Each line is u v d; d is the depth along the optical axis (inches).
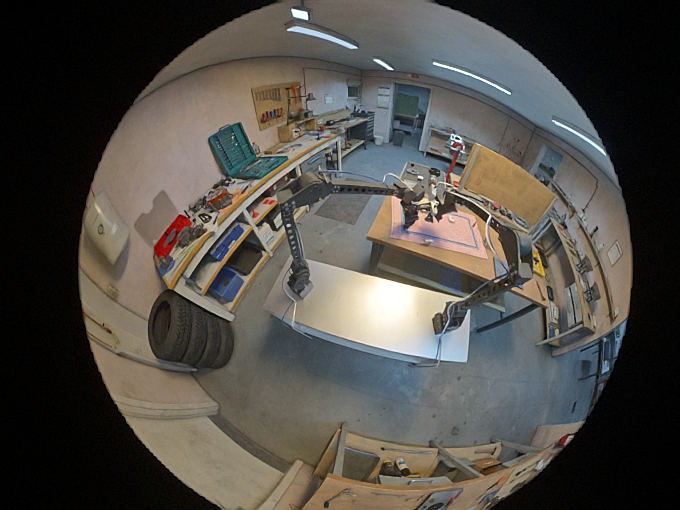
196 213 41.79
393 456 26.89
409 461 25.04
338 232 82.06
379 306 30.89
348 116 119.13
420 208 28.41
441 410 39.84
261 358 49.96
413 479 11.57
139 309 24.95
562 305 44.93
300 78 53.87
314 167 77.08
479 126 99.94
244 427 33.26
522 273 10.95
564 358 34.86
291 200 15.28
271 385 44.94
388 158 135.68
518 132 76.02
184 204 40.34
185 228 32.71
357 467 24.70
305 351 52.74
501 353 48.40
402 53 35.48
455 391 43.21
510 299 61.71
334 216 88.27
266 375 46.74
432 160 142.43
